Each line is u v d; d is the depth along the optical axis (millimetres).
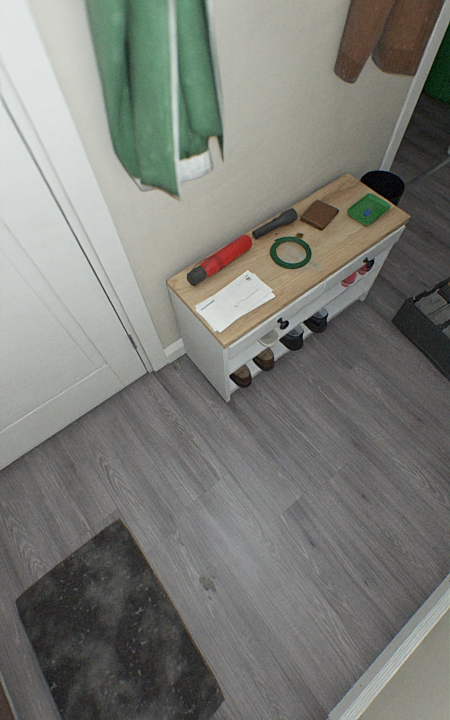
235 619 1104
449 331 1407
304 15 791
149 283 1094
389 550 1184
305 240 1172
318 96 989
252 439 1359
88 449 1348
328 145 1171
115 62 521
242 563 1172
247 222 1188
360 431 1368
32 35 526
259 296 1065
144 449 1346
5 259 761
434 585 1138
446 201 1942
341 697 1018
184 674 1040
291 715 1002
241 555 1183
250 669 1048
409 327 1511
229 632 1089
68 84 607
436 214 1898
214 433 1371
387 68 906
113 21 475
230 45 734
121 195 820
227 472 1304
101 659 1057
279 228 1198
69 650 1068
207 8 510
